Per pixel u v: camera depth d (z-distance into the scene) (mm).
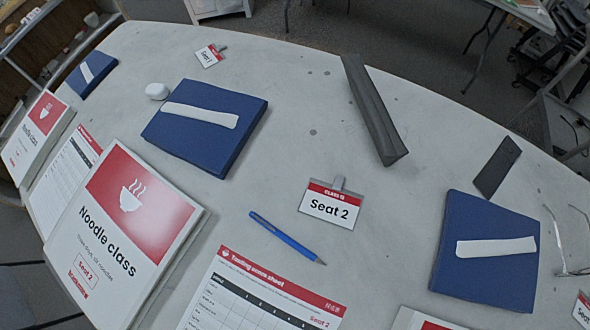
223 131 408
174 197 349
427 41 1564
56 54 1273
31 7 917
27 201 424
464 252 273
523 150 354
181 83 478
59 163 461
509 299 230
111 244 319
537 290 239
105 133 479
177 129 423
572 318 196
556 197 299
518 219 279
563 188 302
